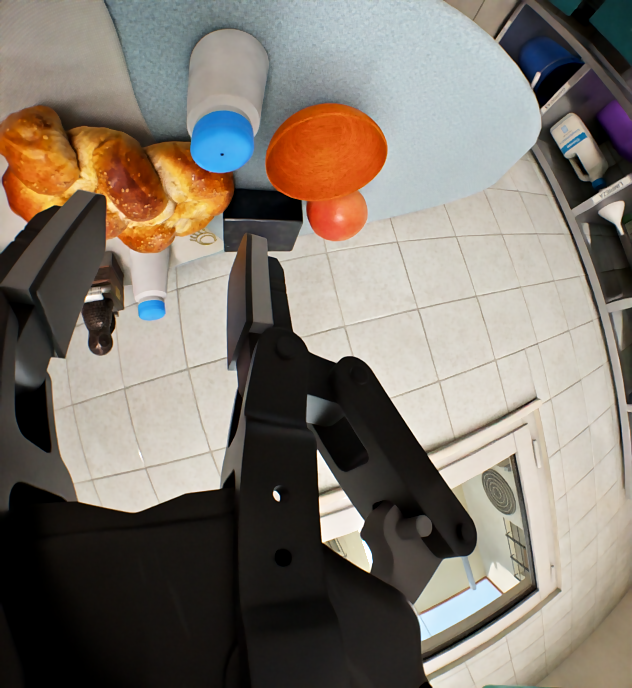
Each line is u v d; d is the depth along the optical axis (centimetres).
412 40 13.4
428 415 50.4
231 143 10.1
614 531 69.7
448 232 57.8
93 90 6.4
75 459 24.5
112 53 5.4
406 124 23.7
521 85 19.4
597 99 53.9
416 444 6.3
